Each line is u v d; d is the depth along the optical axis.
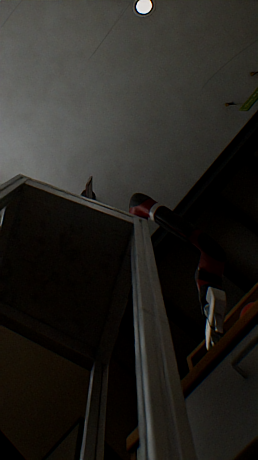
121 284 0.677
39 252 0.769
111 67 2.928
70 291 0.745
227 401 0.537
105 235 0.727
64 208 0.717
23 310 0.776
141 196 1.328
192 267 2.688
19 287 0.781
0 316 0.752
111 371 2.671
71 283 0.745
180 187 2.733
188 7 2.758
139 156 2.835
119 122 2.893
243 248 2.586
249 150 2.365
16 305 0.782
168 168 2.765
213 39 2.695
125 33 2.902
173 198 2.746
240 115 2.621
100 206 0.724
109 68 2.933
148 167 2.811
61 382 2.270
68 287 0.747
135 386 2.697
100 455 0.503
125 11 2.908
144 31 2.855
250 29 2.619
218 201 2.551
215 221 2.649
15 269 0.785
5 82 3.222
